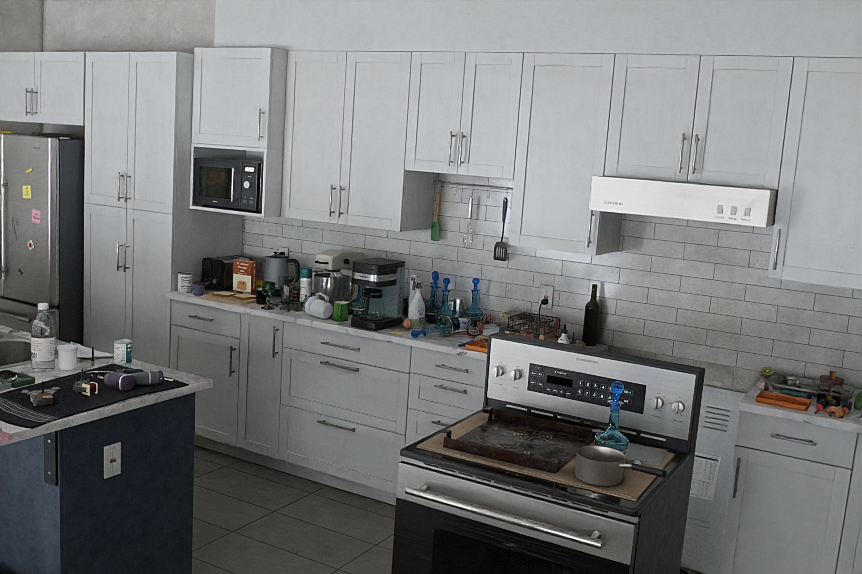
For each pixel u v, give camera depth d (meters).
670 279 4.289
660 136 3.923
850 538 3.441
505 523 2.585
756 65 3.682
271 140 4.868
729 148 3.781
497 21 4.263
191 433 3.404
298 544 4.086
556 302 4.597
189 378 3.362
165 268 5.146
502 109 4.286
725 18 3.742
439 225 4.827
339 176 4.792
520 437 2.911
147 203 5.164
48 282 5.343
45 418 2.777
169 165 5.043
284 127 4.943
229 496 4.577
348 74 4.694
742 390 4.176
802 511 3.530
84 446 2.960
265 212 4.909
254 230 5.555
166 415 3.275
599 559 2.450
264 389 4.876
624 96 3.983
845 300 3.907
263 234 5.524
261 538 4.120
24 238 5.414
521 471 2.614
